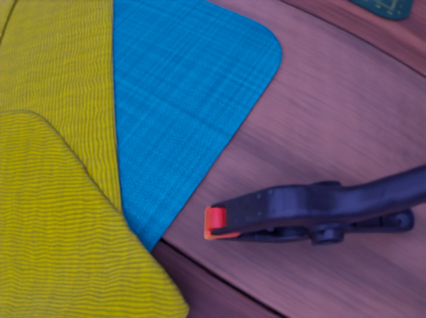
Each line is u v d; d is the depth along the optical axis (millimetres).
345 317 142
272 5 221
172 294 137
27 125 188
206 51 206
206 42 209
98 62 205
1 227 164
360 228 140
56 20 226
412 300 140
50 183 172
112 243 154
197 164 177
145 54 209
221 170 177
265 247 160
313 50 203
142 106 194
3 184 174
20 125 188
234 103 190
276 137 182
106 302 133
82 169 174
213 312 150
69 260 154
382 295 144
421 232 153
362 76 193
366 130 179
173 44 210
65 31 220
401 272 147
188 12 221
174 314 137
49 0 237
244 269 157
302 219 117
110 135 184
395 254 151
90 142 183
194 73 200
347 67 197
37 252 158
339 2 220
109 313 130
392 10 212
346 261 153
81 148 182
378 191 111
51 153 179
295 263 155
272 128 184
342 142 178
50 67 208
